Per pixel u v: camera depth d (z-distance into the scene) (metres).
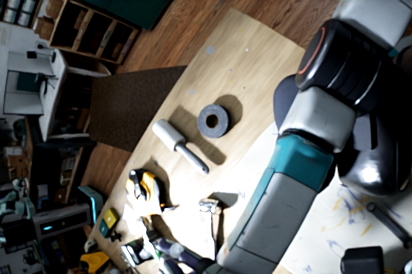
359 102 0.166
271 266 0.174
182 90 0.577
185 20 1.592
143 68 1.890
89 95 2.006
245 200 0.485
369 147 0.230
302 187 0.181
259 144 0.461
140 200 0.640
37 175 2.711
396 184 0.201
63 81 1.504
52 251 3.322
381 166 0.220
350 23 0.148
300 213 0.178
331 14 0.975
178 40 1.640
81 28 1.424
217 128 0.494
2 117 1.674
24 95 1.684
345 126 0.172
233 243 0.190
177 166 0.598
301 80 0.195
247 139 0.478
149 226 0.639
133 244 0.697
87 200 2.194
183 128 0.580
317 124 0.178
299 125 0.186
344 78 0.159
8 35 1.204
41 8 1.280
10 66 1.183
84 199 2.244
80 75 2.179
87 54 1.671
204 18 1.488
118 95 1.420
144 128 1.267
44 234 1.611
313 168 0.182
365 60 0.144
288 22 1.138
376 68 0.145
